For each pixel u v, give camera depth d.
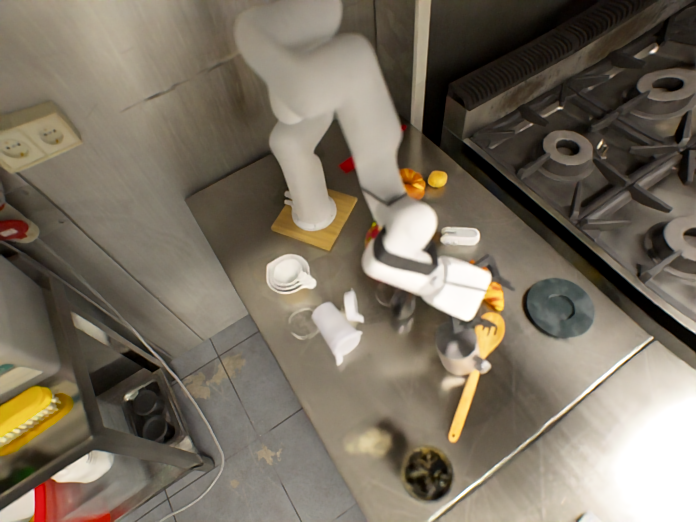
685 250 0.963
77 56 0.845
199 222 1.179
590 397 0.839
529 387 0.863
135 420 1.484
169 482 1.441
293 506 1.519
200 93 1.049
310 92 0.543
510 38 1.291
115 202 1.133
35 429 0.909
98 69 0.879
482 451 0.811
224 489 1.570
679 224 0.999
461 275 0.745
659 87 1.286
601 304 0.937
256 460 1.613
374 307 0.990
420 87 1.201
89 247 1.188
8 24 0.781
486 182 1.212
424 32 1.059
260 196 1.207
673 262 0.982
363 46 0.563
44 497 1.220
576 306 0.930
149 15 0.861
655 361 0.862
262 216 1.168
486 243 1.050
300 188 0.983
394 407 0.870
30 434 0.905
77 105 0.906
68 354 0.993
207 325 1.814
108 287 1.338
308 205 1.038
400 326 0.960
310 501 1.522
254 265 1.086
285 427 1.666
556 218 1.039
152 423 1.444
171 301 1.565
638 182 1.061
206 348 1.874
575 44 1.181
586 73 1.297
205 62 0.999
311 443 1.625
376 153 0.621
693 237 1.013
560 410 0.833
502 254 1.029
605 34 1.223
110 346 1.401
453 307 0.759
